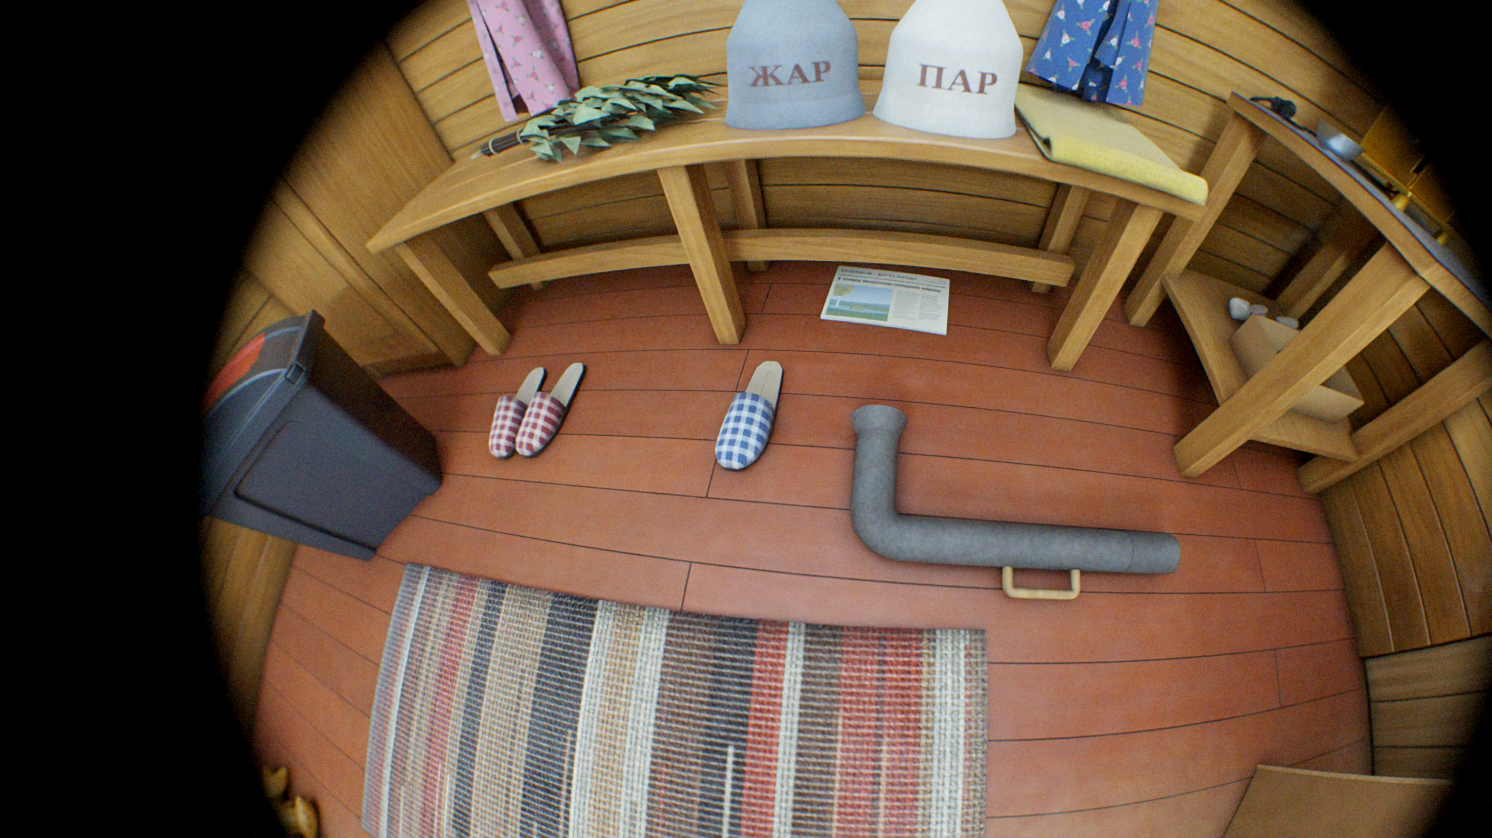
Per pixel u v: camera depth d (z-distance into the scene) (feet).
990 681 1.876
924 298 2.975
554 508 2.249
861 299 2.961
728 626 1.969
